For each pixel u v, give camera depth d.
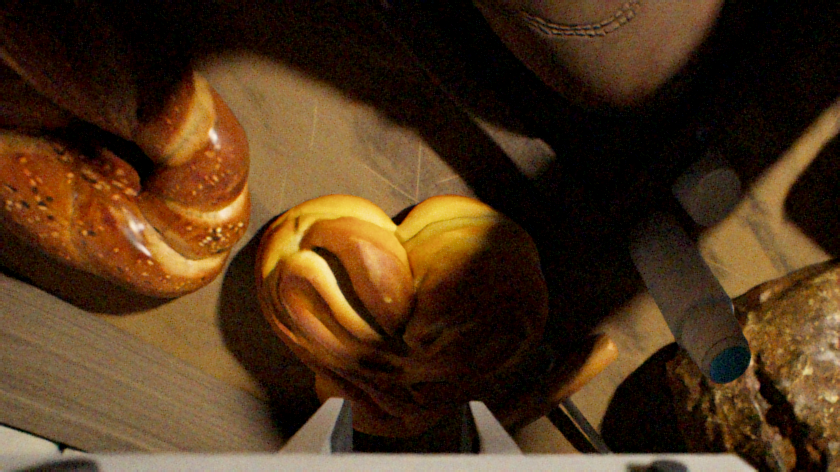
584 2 0.230
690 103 0.317
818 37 0.321
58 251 0.284
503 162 0.327
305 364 0.383
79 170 0.272
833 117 0.349
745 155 0.353
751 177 0.362
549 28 0.236
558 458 0.100
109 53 0.245
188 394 0.352
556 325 0.402
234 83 0.281
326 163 0.310
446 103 0.303
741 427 0.397
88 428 0.301
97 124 0.261
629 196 0.330
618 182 0.336
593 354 0.402
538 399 0.412
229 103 0.286
